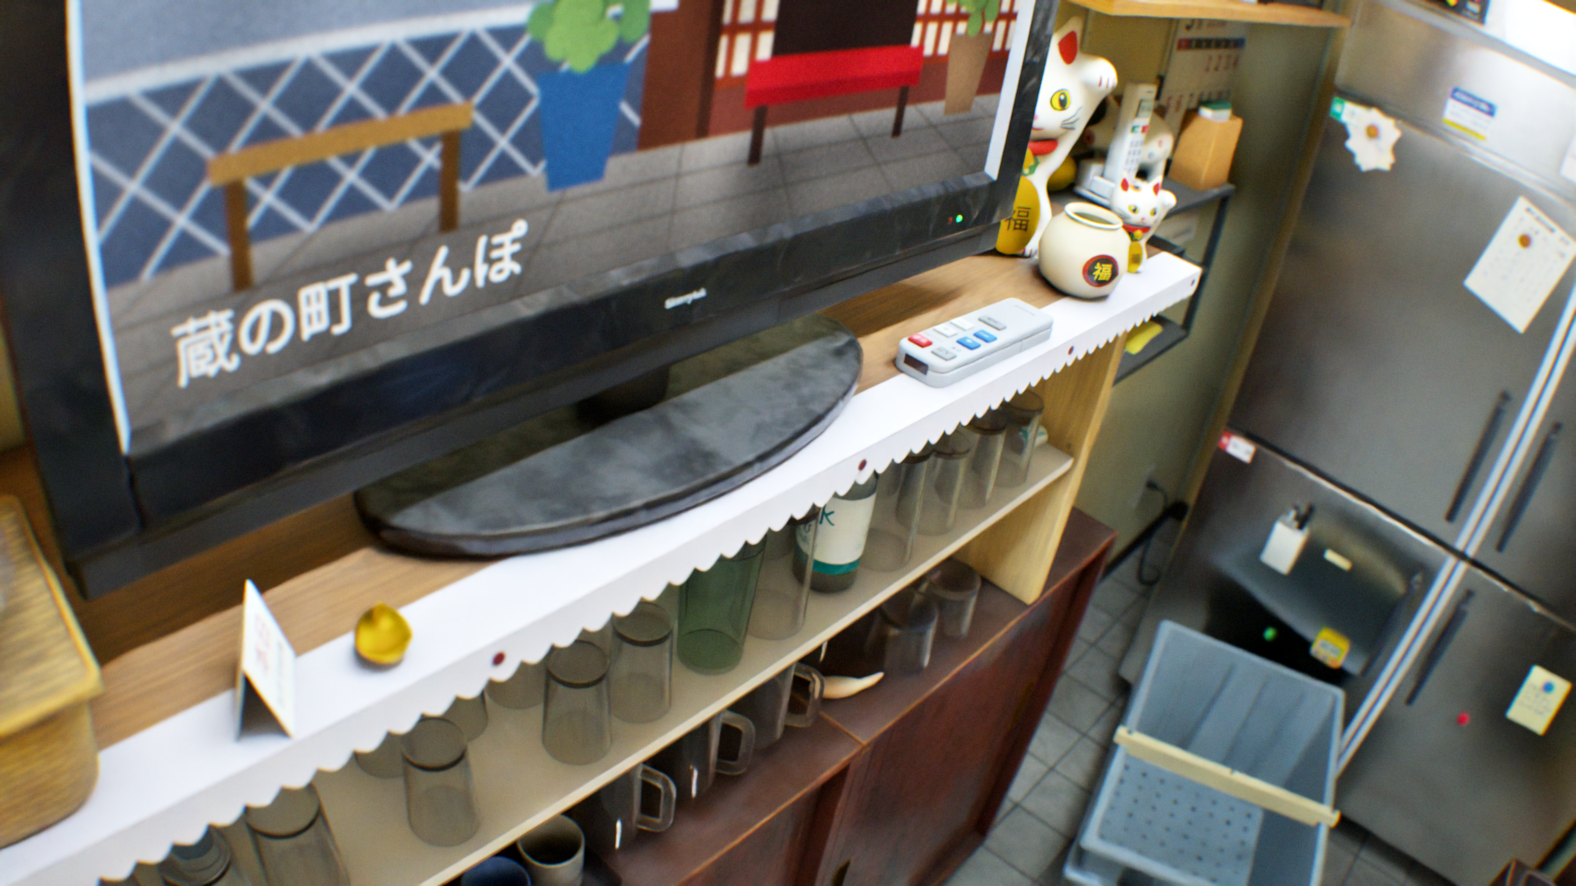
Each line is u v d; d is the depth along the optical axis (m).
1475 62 1.547
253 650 0.452
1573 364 1.586
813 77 0.674
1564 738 1.762
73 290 0.363
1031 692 1.875
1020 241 1.096
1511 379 1.686
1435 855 2.048
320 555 0.582
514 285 0.571
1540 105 1.486
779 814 1.147
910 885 1.942
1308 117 2.633
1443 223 1.695
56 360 0.369
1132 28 1.592
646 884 1.031
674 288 0.656
